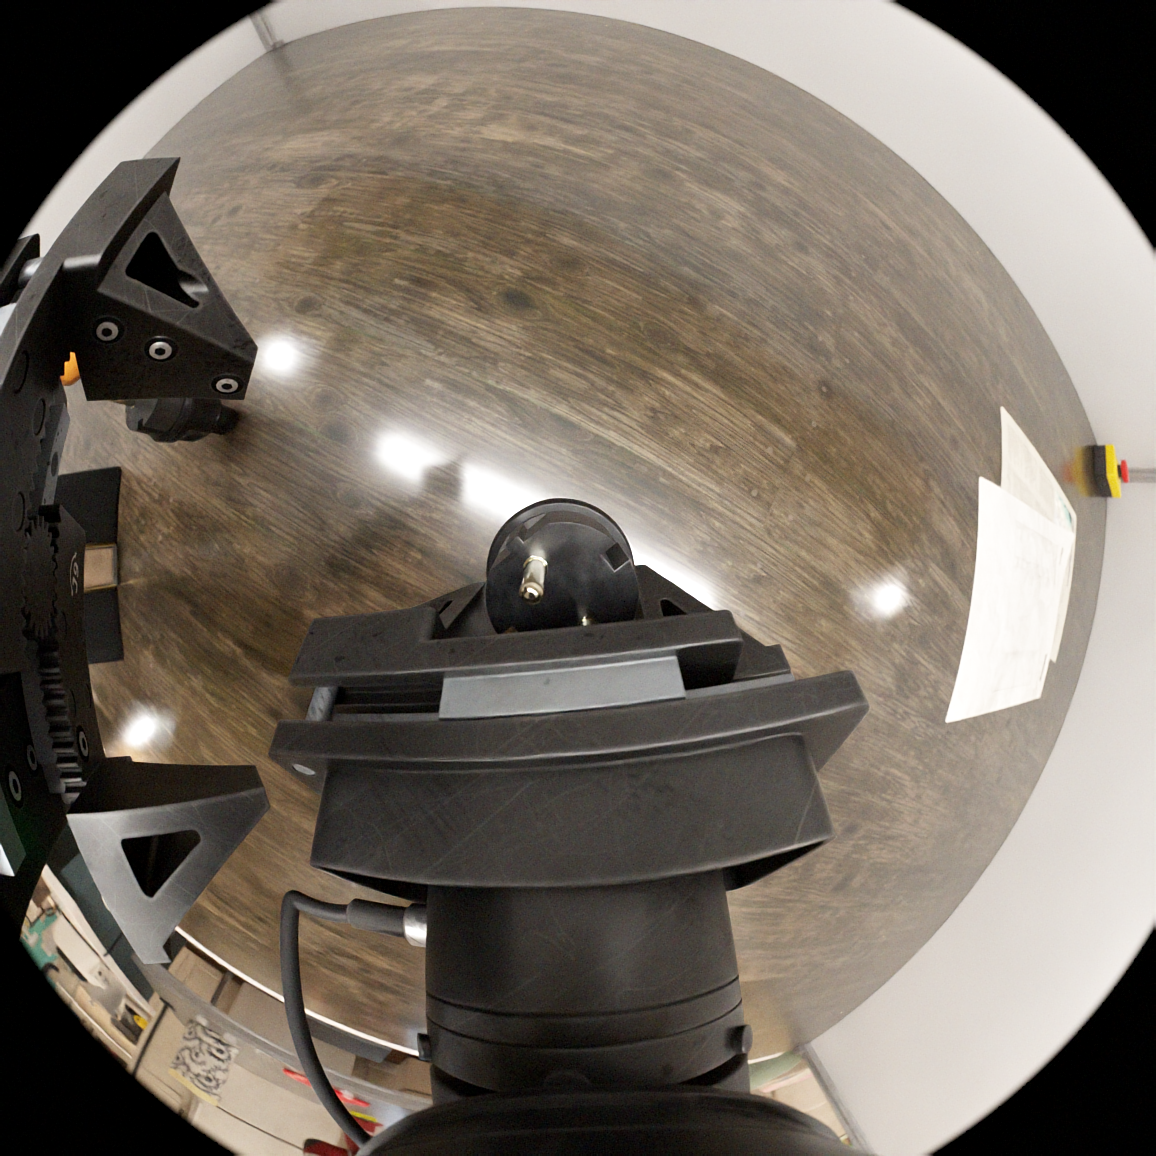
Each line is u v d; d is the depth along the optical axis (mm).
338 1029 691
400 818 53
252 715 201
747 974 281
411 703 76
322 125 139
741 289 202
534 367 198
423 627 77
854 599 233
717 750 58
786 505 221
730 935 51
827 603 231
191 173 112
